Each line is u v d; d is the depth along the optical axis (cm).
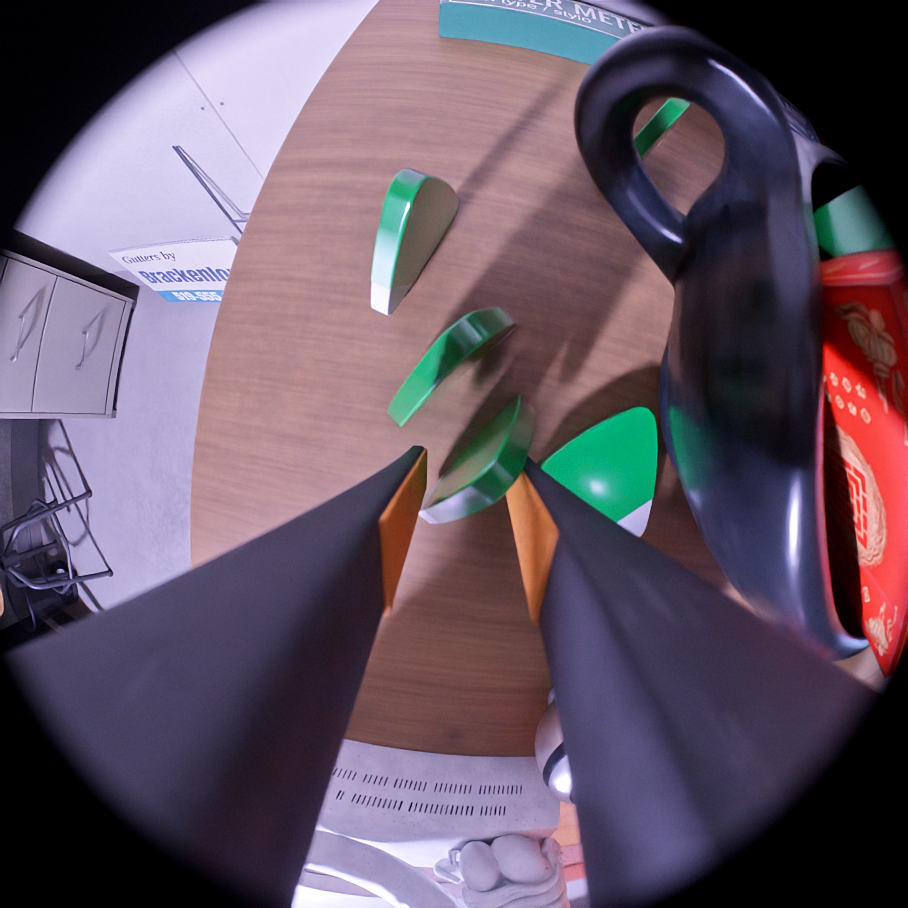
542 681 12.5
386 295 9.4
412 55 9.9
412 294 11.1
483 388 11.5
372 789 10.2
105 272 65.2
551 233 11.1
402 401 9.1
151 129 20.8
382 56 9.8
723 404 5.2
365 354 11.2
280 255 10.8
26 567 74.5
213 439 11.2
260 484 11.4
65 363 57.6
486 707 12.5
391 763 11.7
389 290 9.2
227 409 11.1
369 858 7.7
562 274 11.2
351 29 14.0
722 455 5.4
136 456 85.8
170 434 86.0
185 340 83.9
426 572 11.9
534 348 11.4
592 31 7.8
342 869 6.8
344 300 11.0
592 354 11.5
